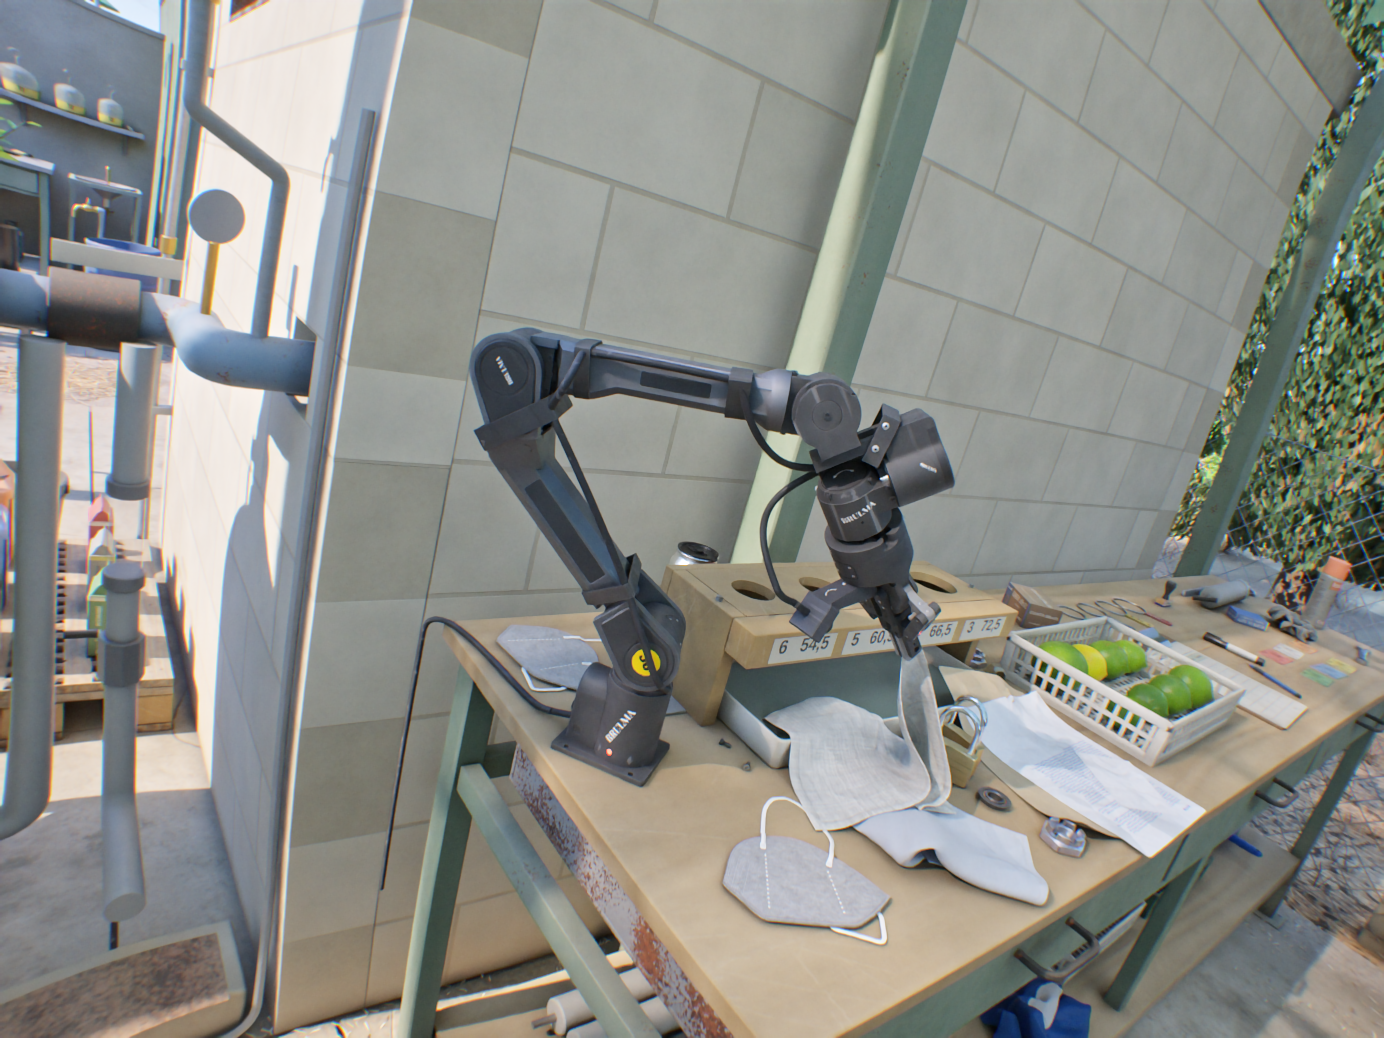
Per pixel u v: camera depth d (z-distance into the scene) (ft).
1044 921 2.506
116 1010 3.826
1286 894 8.228
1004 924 2.400
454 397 3.535
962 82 4.612
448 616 3.919
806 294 4.509
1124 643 4.728
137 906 3.985
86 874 4.778
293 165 4.190
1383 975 7.434
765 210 4.139
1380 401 13.750
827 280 4.125
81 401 12.283
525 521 3.976
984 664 4.298
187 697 6.619
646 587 2.668
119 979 3.949
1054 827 2.877
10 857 4.795
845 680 3.632
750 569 3.401
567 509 2.428
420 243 3.217
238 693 4.842
